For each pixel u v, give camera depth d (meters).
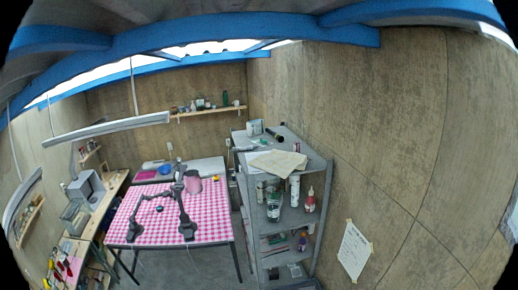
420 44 0.372
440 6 0.130
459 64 0.263
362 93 0.689
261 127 1.440
